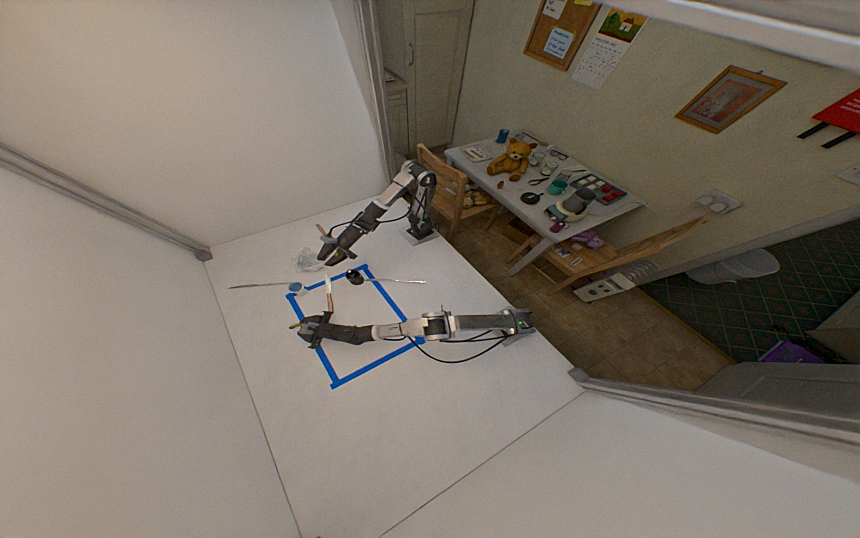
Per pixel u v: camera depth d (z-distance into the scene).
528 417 0.740
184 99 0.591
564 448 0.572
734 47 0.926
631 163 1.418
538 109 1.687
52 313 0.440
